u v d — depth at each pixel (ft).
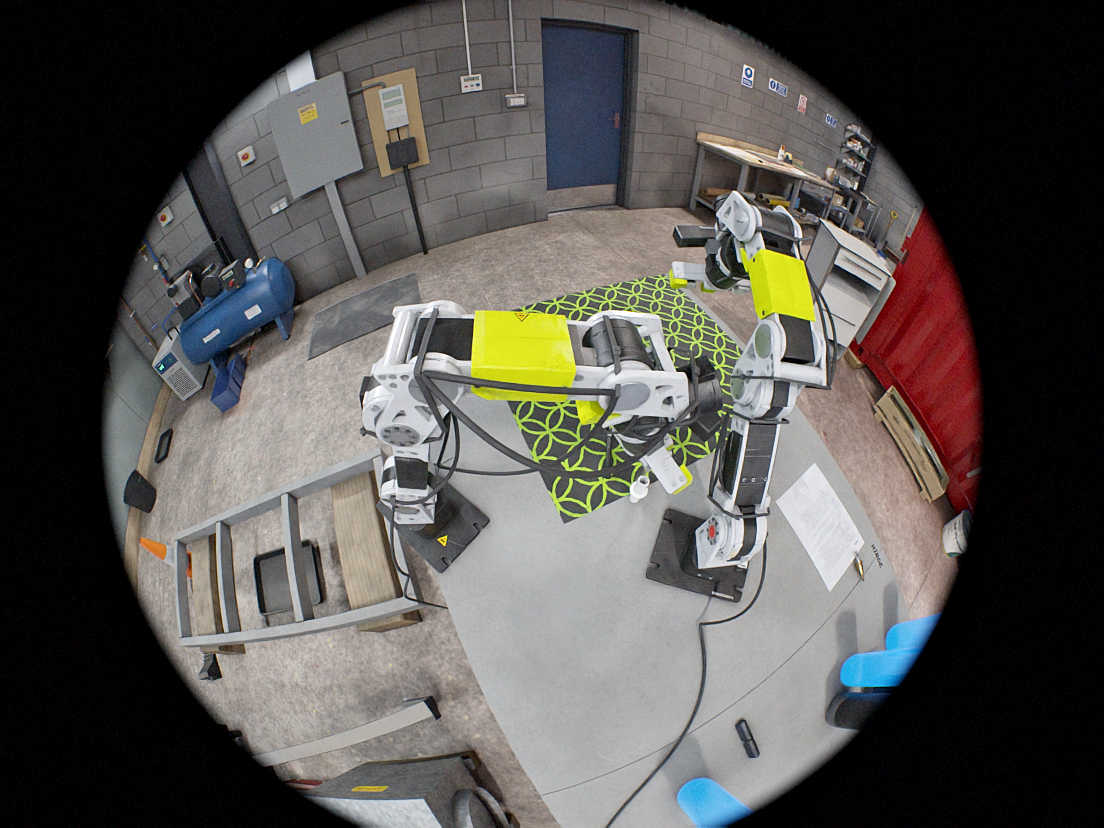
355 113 4.507
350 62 3.277
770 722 1.054
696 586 1.580
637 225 9.128
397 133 5.433
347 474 4.021
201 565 3.184
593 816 0.861
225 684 2.568
